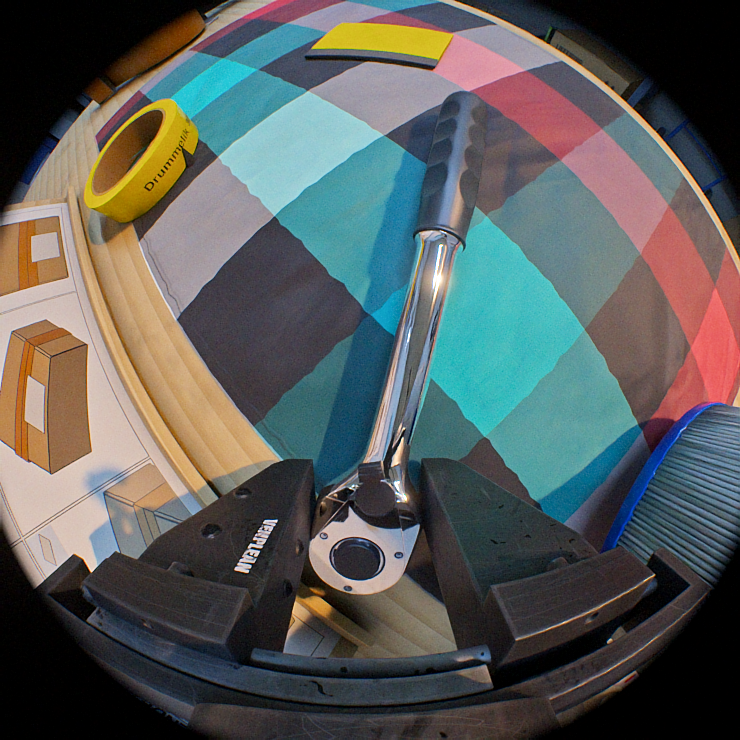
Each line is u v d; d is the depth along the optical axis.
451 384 0.122
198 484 0.117
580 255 0.116
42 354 0.088
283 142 0.127
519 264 0.119
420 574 0.123
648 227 0.111
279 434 0.128
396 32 0.117
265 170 0.128
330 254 0.126
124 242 0.137
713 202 0.663
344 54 0.120
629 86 0.487
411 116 0.122
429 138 0.122
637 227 0.112
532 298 0.119
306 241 0.126
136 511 0.094
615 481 0.115
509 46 0.115
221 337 0.130
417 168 0.122
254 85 0.129
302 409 0.127
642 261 0.112
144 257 0.134
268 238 0.128
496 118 0.118
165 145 0.106
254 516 0.069
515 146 0.118
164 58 0.134
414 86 0.121
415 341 0.094
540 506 0.119
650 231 0.111
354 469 0.097
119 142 0.111
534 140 0.117
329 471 0.126
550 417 0.119
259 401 0.128
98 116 0.149
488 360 0.121
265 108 0.128
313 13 0.127
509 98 0.117
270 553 0.055
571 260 0.117
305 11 0.127
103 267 0.139
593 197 0.115
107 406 0.110
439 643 0.123
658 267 0.111
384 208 0.124
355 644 0.115
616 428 0.116
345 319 0.125
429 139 0.122
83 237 0.128
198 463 0.132
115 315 0.137
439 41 0.115
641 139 0.108
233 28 0.133
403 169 0.123
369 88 0.123
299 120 0.126
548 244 0.118
